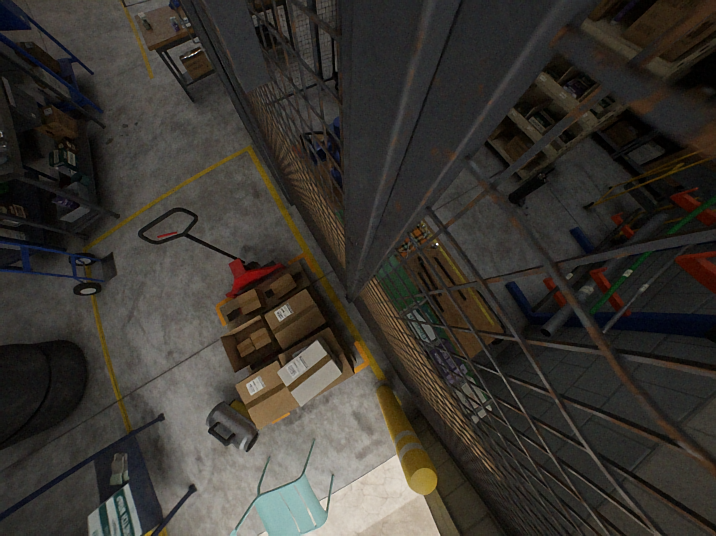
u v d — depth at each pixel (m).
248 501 1.569
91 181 2.153
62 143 2.168
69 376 1.647
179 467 1.620
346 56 0.108
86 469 1.592
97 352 1.860
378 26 0.065
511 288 2.004
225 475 1.621
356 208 0.218
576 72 1.529
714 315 0.866
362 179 0.161
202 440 1.693
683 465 0.629
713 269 0.789
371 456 1.691
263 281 2.075
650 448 0.684
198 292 2.041
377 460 1.682
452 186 2.362
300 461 1.673
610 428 0.792
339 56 0.130
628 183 2.156
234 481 1.610
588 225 2.267
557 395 0.109
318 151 1.316
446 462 1.166
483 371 1.811
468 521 0.795
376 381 1.854
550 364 1.360
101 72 3.011
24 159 2.513
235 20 0.154
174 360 1.869
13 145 1.476
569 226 2.258
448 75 0.066
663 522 0.569
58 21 3.343
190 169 2.421
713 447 0.637
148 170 2.433
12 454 1.628
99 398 1.747
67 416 1.698
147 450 1.645
